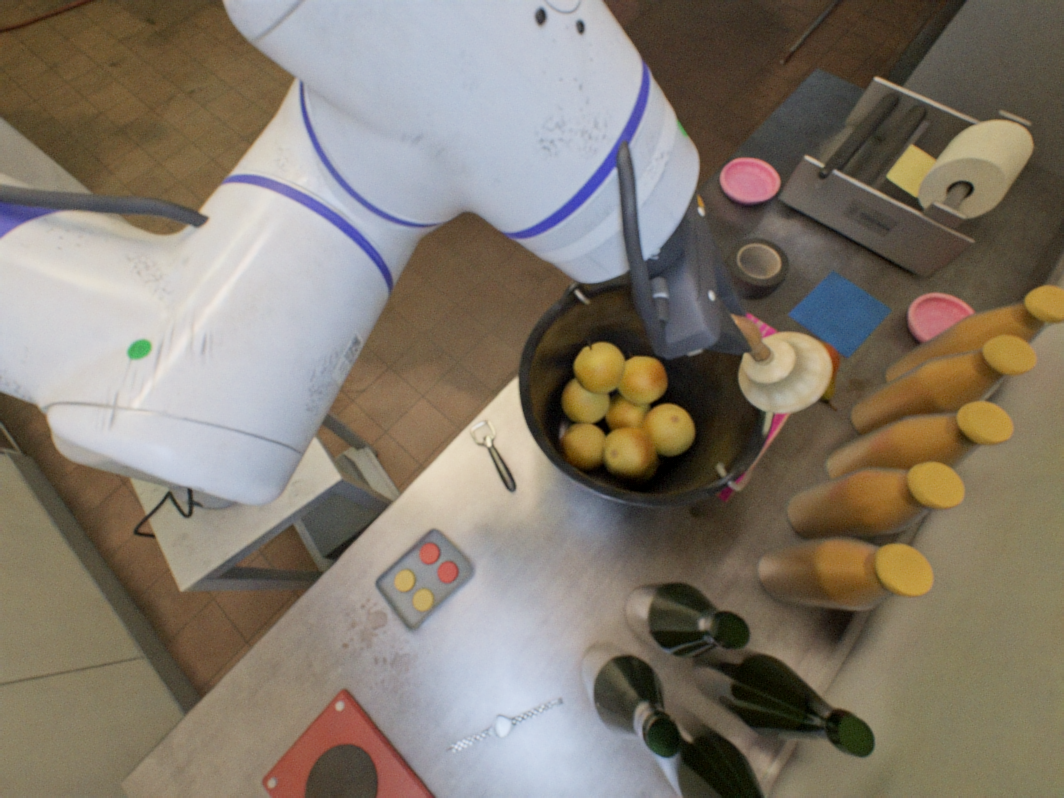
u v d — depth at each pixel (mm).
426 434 1770
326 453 927
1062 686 383
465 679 676
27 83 2655
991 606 493
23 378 192
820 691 607
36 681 1104
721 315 292
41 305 183
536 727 651
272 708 669
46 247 190
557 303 604
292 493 895
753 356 395
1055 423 600
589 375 670
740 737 640
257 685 681
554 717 655
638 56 194
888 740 486
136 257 199
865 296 903
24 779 926
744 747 635
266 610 1548
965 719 432
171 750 653
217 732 660
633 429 656
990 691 431
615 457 643
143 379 179
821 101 1119
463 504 773
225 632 1526
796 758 578
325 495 920
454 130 172
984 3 968
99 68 2689
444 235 2139
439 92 160
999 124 822
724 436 606
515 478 788
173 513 887
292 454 221
